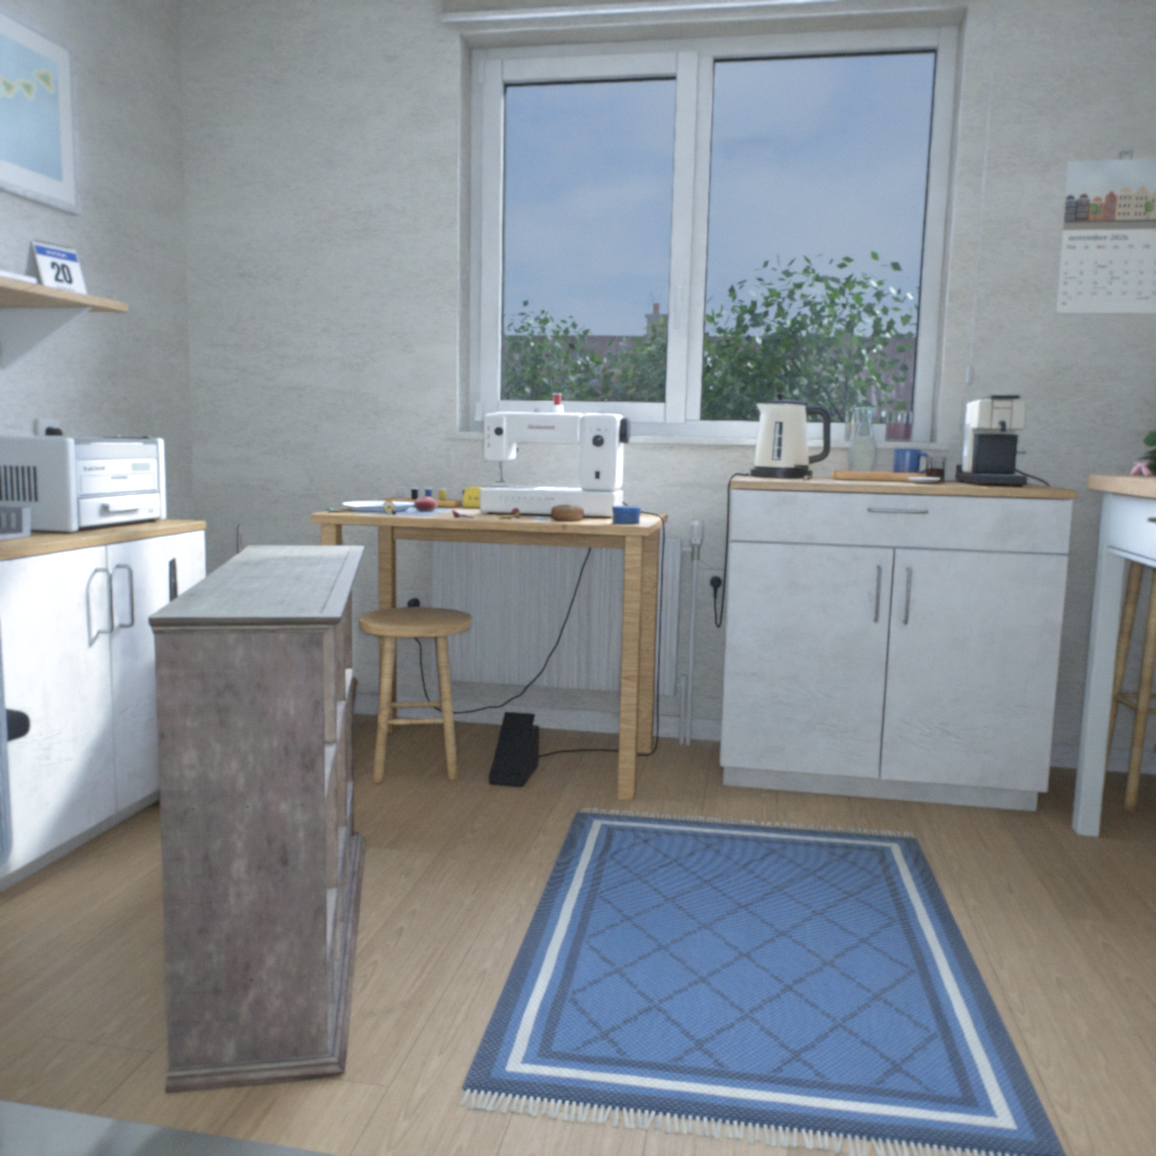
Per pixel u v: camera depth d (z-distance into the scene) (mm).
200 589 1596
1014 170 2842
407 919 1981
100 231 2905
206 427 3400
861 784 2727
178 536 2521
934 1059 1558
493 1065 1518
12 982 1724
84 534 2235
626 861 2265
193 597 1517
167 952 1443
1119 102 2772
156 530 2424
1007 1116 1429
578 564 3127
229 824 1434
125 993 1699
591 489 2777
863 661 2626
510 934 1931
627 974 1786
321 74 3172
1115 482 2257
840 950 1888
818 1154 1351
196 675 1397
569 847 2335
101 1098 1431
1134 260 2811
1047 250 2853
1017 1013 1700
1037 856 2359
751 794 2731
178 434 3338
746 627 2671
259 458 3379
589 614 3136
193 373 3383
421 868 2216
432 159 3142
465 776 2823
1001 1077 1517
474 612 3201
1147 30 2737
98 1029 1595
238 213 3281
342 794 2018
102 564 2234
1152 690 2954
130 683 2355
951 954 1882
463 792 2695
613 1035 1602
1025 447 2931
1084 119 2793
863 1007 1698
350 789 2242
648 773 2884
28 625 2016
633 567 2585
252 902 1455
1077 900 2133
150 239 3139
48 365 2721
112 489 2376
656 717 3241
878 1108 1440
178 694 1396
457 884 2141
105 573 2246
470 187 3263
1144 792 2820
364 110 3161
